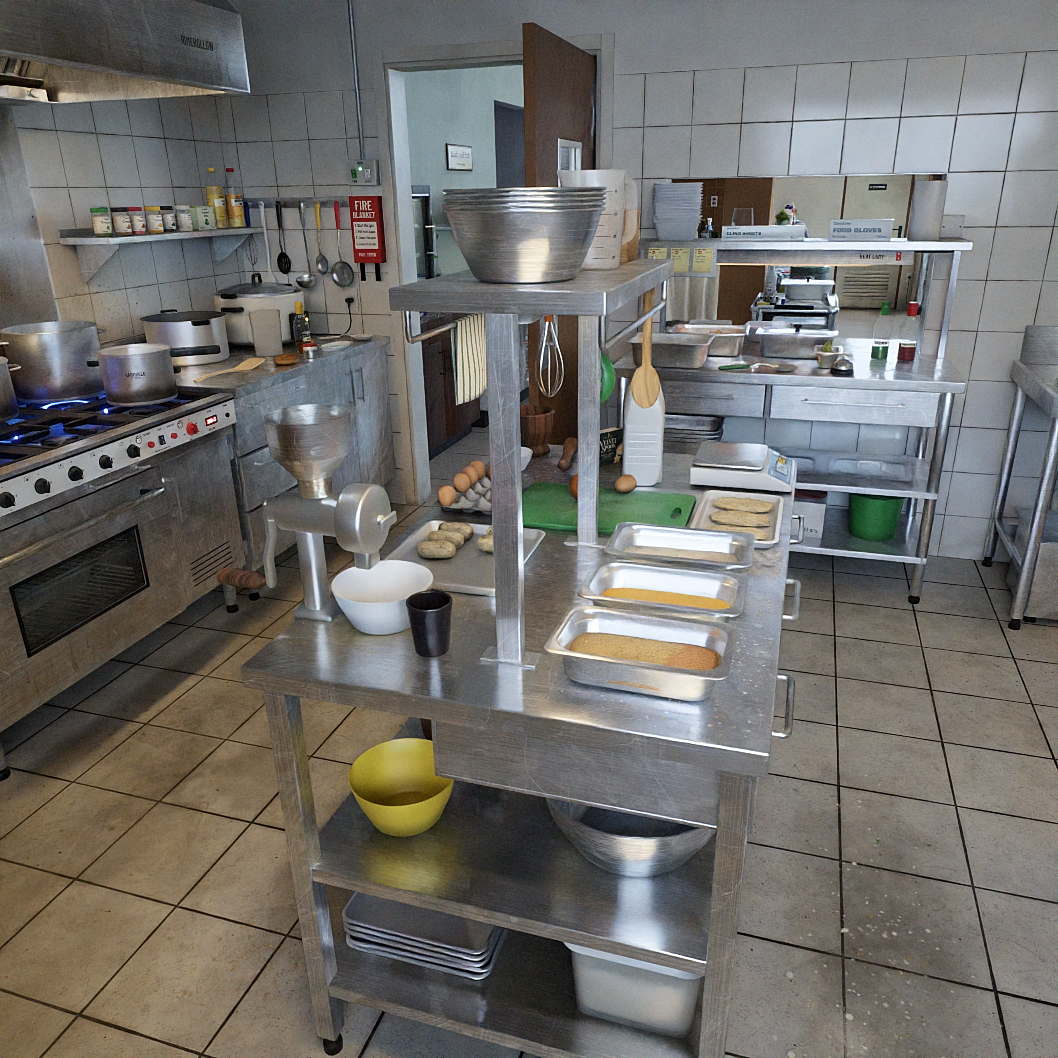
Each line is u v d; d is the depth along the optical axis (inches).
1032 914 76.86
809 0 127.28
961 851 84.25
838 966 72.06
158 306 150.30
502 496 48.01
